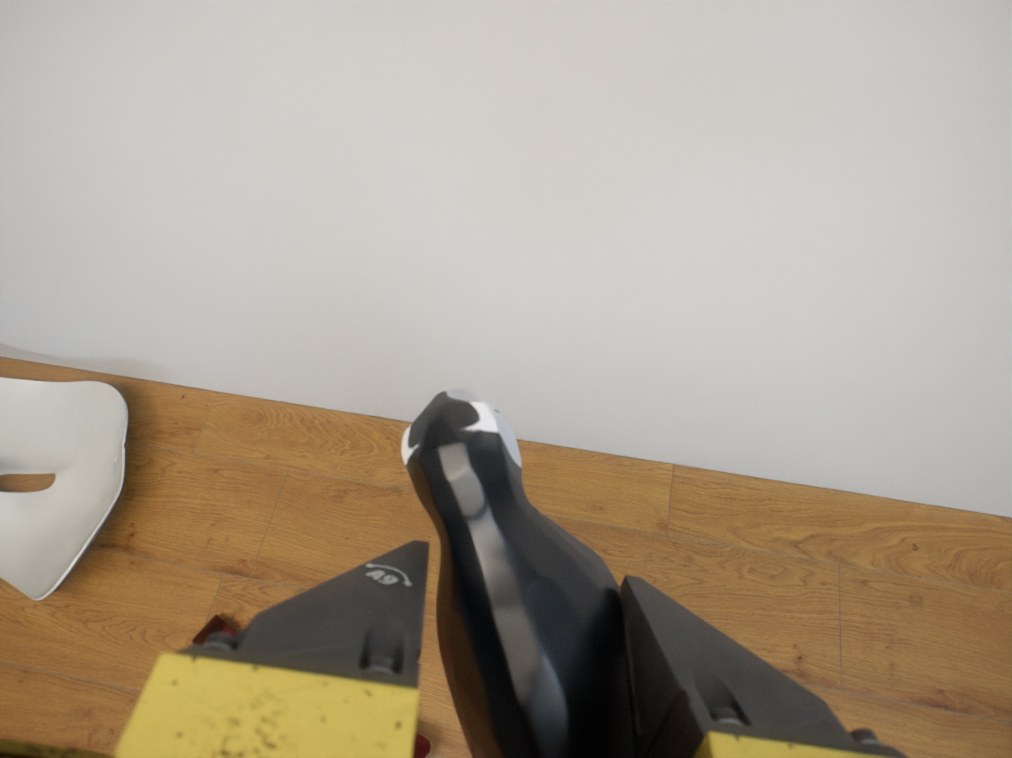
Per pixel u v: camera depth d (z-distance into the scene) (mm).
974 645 463
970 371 377
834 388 412
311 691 125
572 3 251
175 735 114
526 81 281
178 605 490
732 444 487
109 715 459
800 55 252
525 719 173
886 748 144
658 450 514
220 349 508
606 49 263
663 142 293
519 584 182
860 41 244
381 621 152
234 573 499
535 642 178
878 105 262
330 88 301
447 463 184
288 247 396
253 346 496
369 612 154
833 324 366
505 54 273
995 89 249
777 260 336
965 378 383
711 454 504
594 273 367
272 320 463
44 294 489
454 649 188
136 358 545
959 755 434
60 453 543
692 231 331
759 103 270
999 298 330
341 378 511
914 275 328
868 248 320
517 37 266
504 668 177
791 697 155
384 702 126
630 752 180
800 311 363
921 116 262
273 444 544
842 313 358
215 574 499
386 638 150
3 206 413
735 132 282
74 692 466
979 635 466
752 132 281
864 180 290
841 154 282
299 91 305
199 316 476
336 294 425
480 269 382
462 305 411
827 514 506
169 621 485
